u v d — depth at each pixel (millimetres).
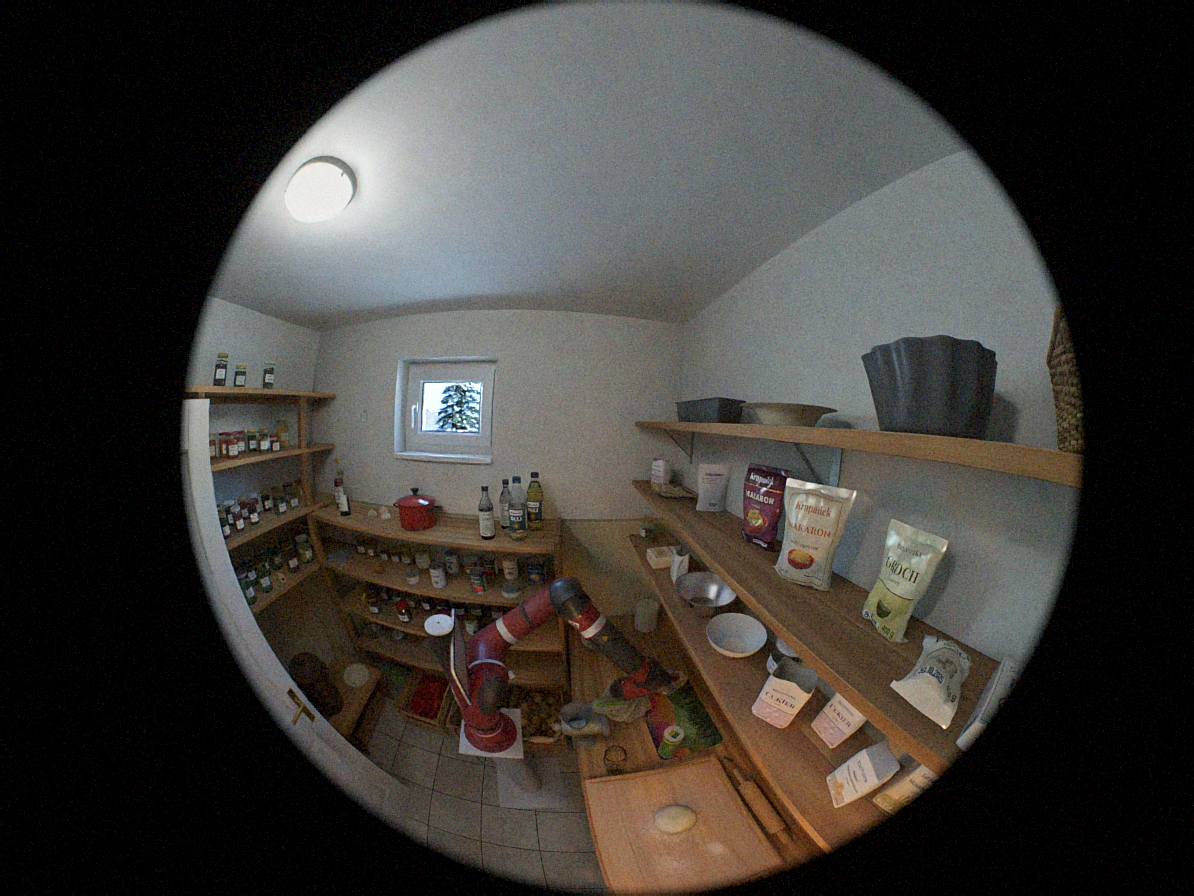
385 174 199
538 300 1075
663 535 1389
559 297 1055
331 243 295
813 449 549
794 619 319
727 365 939
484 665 557
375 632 937
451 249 592
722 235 580
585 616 653
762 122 192
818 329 513
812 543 396
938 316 214
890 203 213
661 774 433
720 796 304
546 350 1216
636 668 621
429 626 441
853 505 424
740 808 226
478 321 1123
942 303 198
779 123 181
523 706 1088
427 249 552
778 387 674
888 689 126
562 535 1314
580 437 1292
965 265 120
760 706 336
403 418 1148
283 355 547
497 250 654
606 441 1321
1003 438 119
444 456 1127
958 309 169
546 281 903
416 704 794
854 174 220
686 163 343
